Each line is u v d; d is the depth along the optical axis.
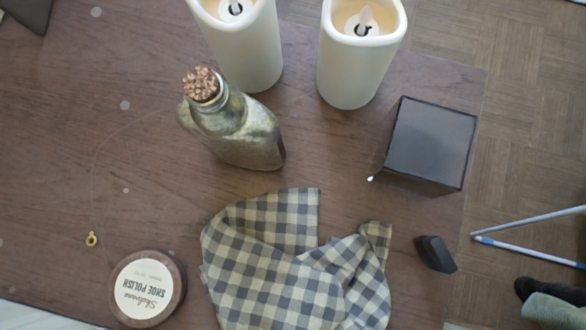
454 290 1.147
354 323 0.343
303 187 0.403
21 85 0.424
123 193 0.400
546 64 1.300
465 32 1.322
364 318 0.355
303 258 0.373
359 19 0.322
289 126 0.417
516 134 1.248
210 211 0.397
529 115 1.262
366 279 0.376
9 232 0.391
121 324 0.374
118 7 0.445
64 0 0.446
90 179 0.403
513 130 1.251
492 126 1.253
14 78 0.426
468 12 1.338
